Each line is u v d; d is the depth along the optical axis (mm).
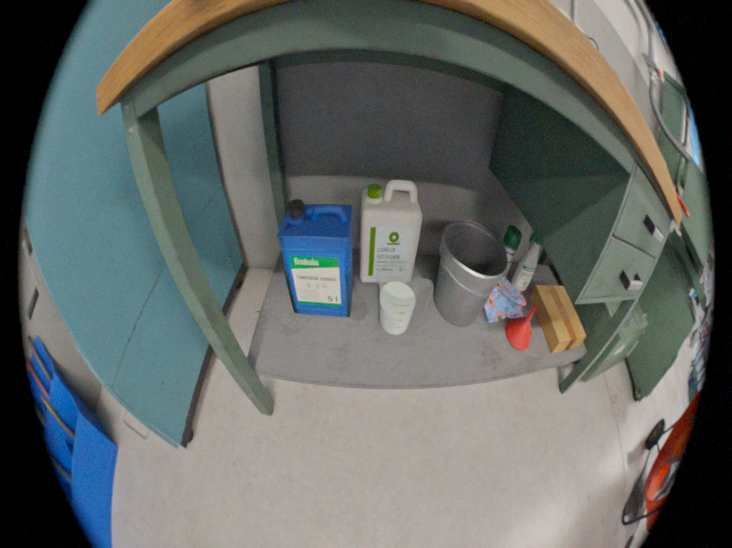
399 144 747
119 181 266
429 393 751
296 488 532
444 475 568
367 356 620
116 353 265
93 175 173
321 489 540
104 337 229
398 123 704
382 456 616
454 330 678
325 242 537
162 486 385
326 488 544
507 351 624
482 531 427
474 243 710
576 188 300
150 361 393
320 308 674
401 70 600
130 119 137
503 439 617
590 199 262
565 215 341
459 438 642
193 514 378
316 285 618
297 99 655
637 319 487
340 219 565
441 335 667
